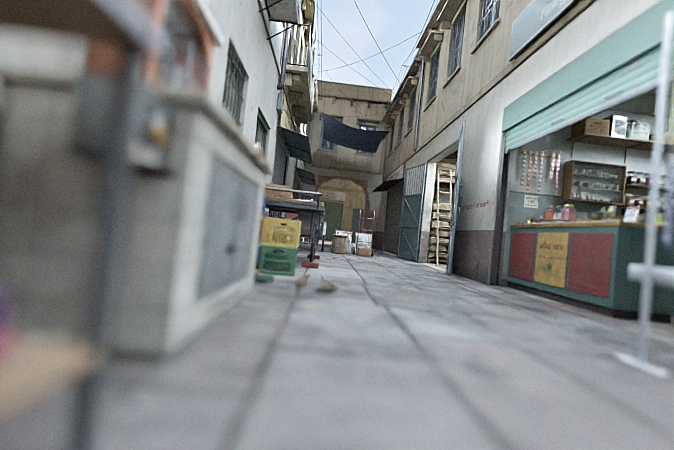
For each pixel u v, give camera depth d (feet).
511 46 13.681
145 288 3.450
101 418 2.325
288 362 3.635
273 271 10.199
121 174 1.829
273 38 16.038
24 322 3.393
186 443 2.157
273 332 4.598
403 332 5.339
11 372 1.478
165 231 3.474
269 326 4.855
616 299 8.932
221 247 4.886
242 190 5.728
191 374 3.106
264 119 16.294
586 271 9.873
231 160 4.901
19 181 3.428
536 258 12.207
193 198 3.662
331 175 43.879
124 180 1.861
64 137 3.459
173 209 3.484
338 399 2.938
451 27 22.550
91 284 1.797
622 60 8.520
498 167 14.186
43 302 3.405
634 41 8.236
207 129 3.850
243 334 4.380
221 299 5.170
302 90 22.486
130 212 3.465
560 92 10.740
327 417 2.635
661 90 5.044
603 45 9.194
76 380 1.780
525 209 14.186
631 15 8.400
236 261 5.368
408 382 3.450
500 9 15.582
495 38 15.759
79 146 2.724
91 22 1.735
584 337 6.330
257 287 7.810
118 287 3.440
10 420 2.211
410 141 30.757
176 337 3.617
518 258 13.312
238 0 10.378
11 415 2.263
